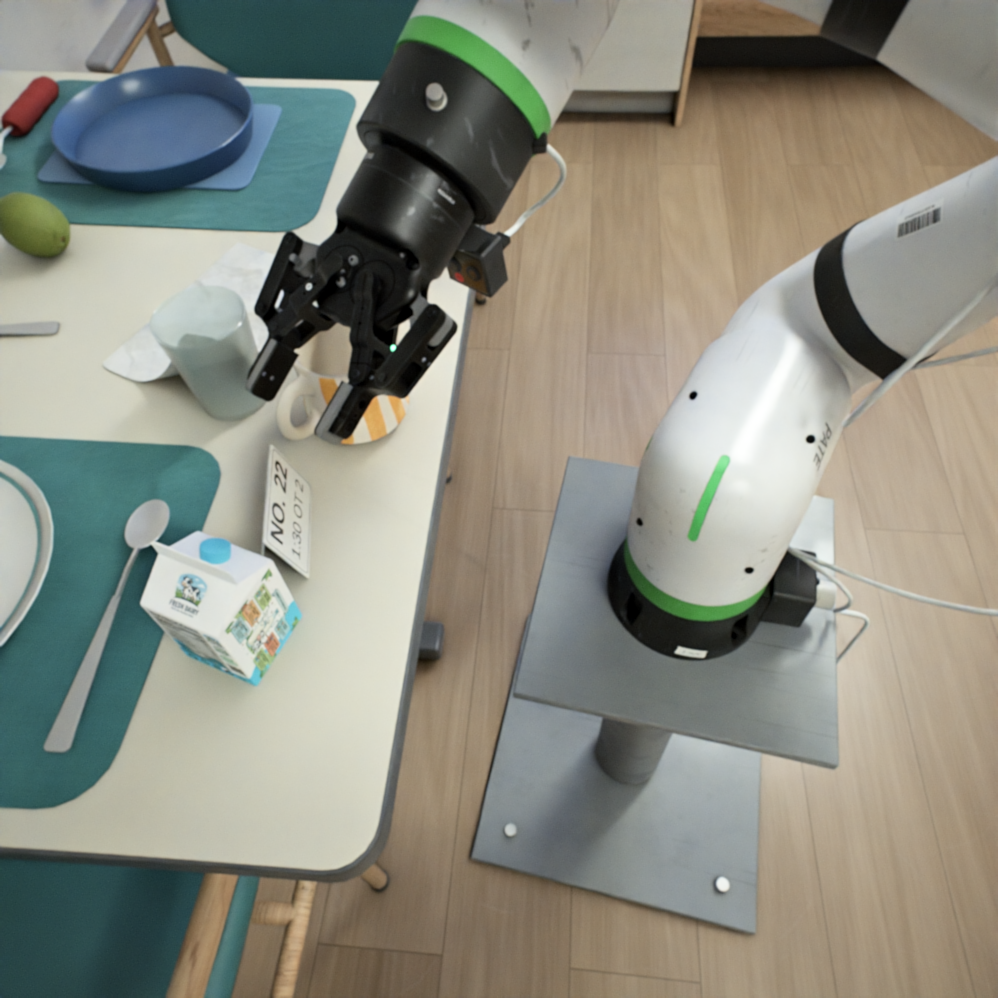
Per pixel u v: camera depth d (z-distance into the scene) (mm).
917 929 1095
